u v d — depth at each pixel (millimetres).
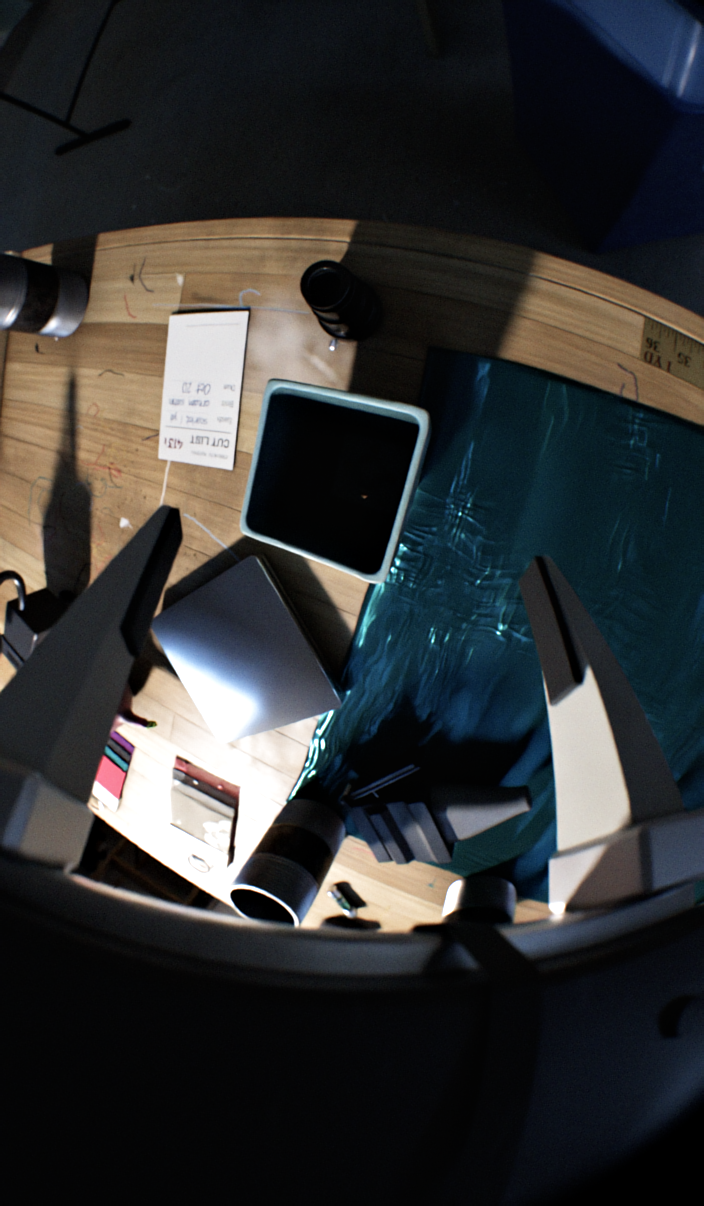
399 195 875
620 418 183
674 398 159
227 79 951
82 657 61
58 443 429
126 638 71
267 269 275
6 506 509
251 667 346
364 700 319
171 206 1220
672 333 147
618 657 210
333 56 761
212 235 287
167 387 342
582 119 329
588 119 313
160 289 323
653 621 193
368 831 304
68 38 1158
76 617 67
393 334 246
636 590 198
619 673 55
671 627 185
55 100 1322
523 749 258
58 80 1276
